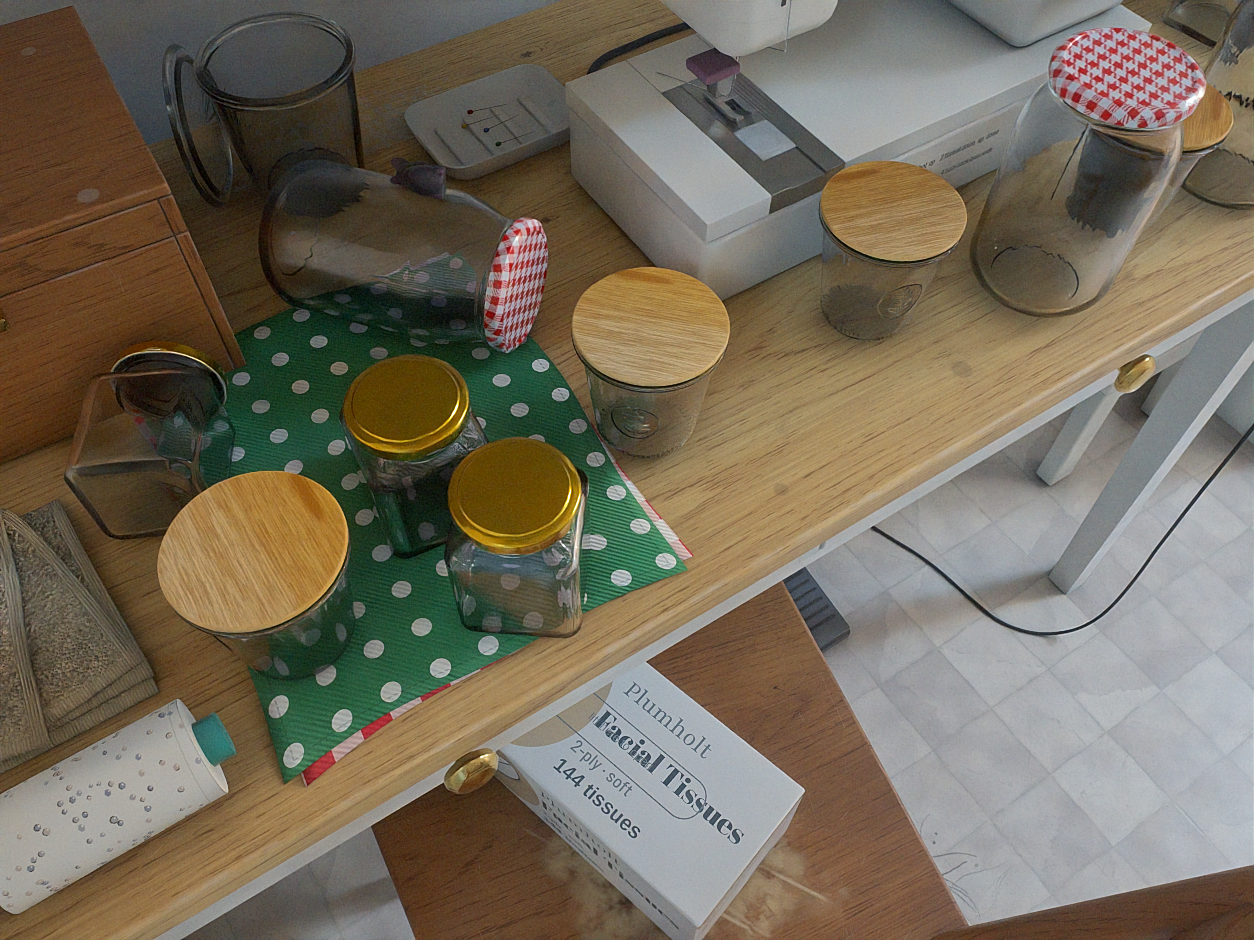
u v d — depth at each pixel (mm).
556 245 751
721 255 671
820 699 866
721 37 598
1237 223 767
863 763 835
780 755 839
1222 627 1404
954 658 1376
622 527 612
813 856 794
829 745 844
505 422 657
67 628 563
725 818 715
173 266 600
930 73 729
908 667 1369
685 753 741
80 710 541
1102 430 1594
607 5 926
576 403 665
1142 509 1512
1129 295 725
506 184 789
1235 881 431
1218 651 1384
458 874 785
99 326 603
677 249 689
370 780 528
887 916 770
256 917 1190
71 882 481
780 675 878
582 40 896
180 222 582
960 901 1203
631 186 705
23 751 522
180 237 589
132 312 608
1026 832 1248
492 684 558
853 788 824
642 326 580
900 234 624
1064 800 1270
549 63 877
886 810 814
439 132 812
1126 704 1341
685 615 594
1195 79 588
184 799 488
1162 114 573
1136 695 1348
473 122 819
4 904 462
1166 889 480
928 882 783
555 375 678
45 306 576
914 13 771
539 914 769
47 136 584
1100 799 1271
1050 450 1494
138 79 792
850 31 758
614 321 582
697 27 614
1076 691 1351
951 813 1260
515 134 812
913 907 773
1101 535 1312
